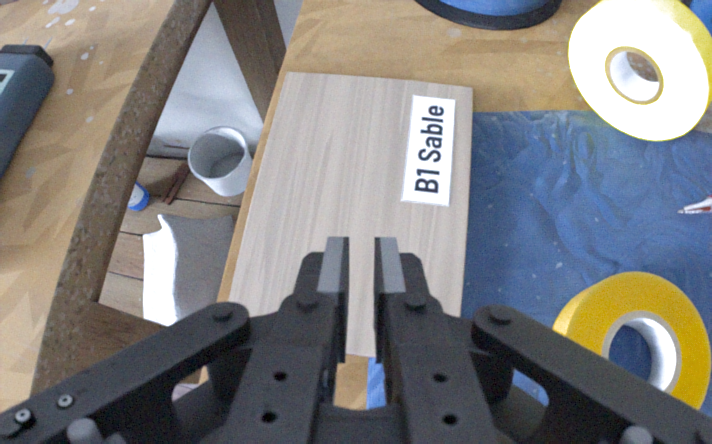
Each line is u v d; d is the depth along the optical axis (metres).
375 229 0.193
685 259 0.187
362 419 0.065
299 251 0.192
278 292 0.186
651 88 0.188
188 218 0.841
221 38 0.711
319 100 0.219
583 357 0.076
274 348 0.073
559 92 0.226
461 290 0.181
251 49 0.570
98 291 0.300
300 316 0.091
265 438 0.054
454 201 0.195
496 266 0.192
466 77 0.232
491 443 0.053
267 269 0.190
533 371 0.076
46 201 0.198
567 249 0.193
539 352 0.078
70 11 0.251
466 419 0.057
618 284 0.167
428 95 0.216
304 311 0.093
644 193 0.200
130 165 0.230
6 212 0.198
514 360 0.080
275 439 0.054
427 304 0.095
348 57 0.241
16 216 0.197
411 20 0.249
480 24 0.242
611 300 0.165
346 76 0.223
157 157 1.215
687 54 0.149
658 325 0.160
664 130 0.186
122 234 0.892
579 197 0.202
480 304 0.187
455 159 0.202
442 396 0.062
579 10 0.249
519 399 0.092
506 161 0.210
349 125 0.212
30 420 0.056
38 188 0.202
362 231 0.193
